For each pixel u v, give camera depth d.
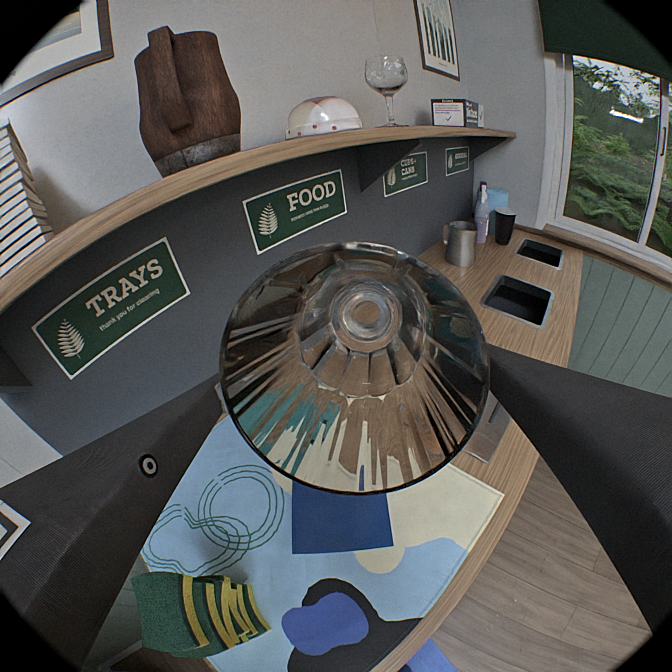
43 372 0.273
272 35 0.329
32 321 0.243
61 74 0.134
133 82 0.230
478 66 0.771
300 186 0.525
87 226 0.157
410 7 0.474
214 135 0.243
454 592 0.276
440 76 0.724
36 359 0.260
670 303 0.713
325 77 0.460
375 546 0.343
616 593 0.528
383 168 0.573
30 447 0.279
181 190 0.209
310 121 0.361
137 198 0.181
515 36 0.566
